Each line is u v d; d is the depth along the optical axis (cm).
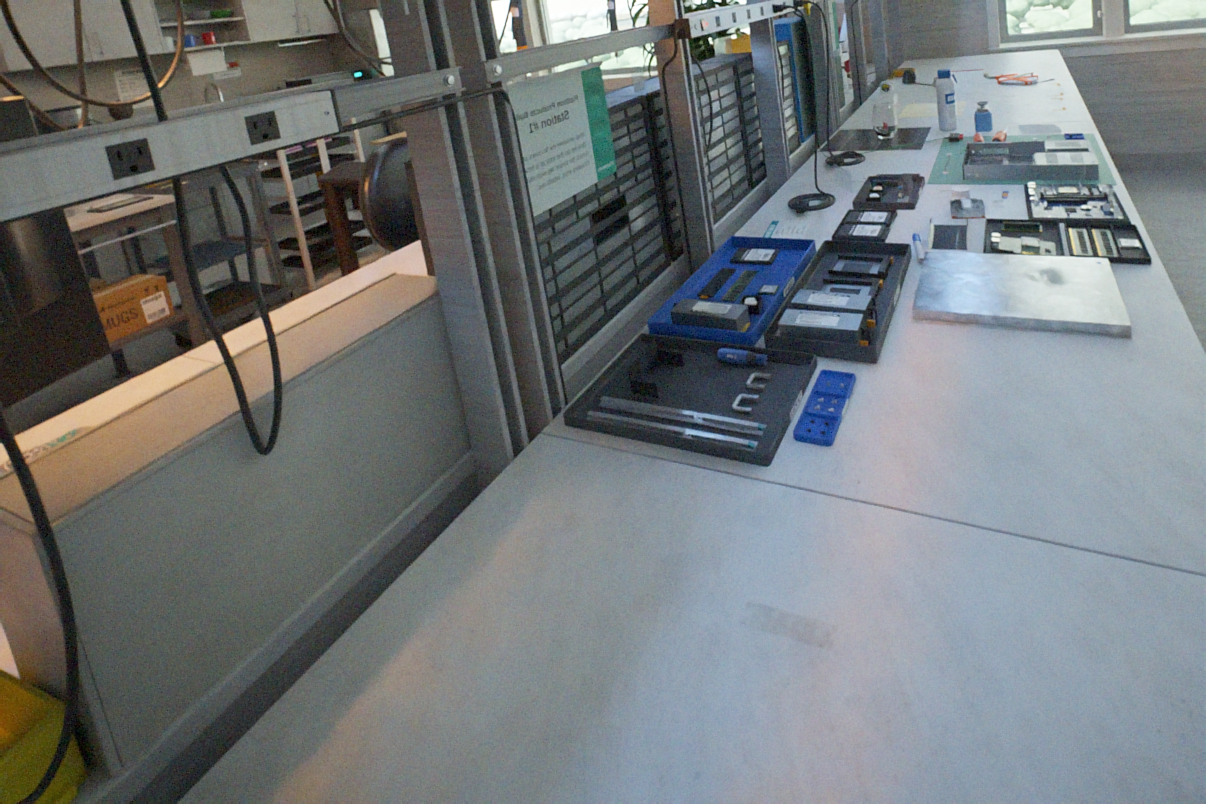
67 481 59.2
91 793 55.2
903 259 134.8
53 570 52.9
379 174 218.4
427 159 84.5
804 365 102.3
